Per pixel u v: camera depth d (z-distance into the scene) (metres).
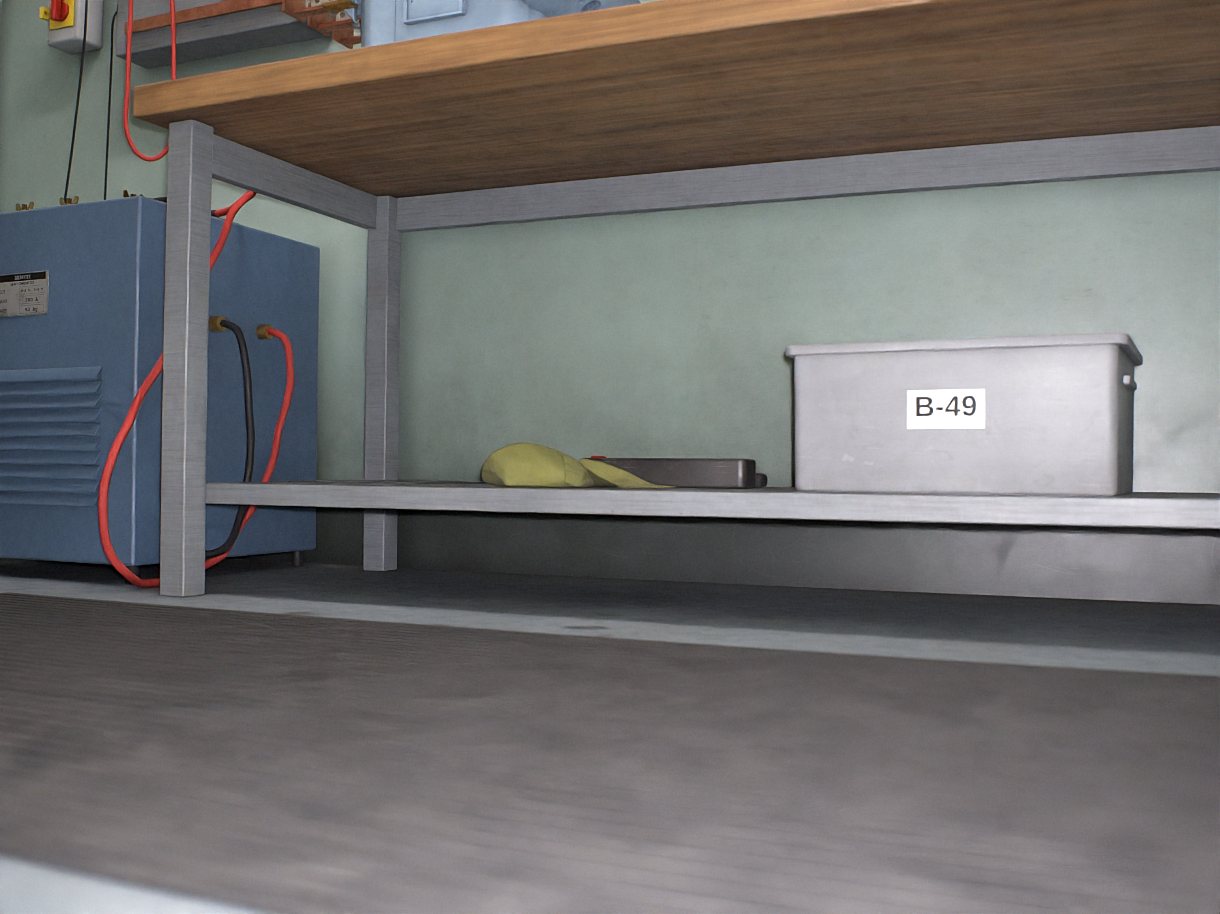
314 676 0.995
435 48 1.430
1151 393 1.676
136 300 1.769
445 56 1.424
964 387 1.351
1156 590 1.669
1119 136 1.648
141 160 2.426
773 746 0.758
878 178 1.781
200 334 1.650
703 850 0.547
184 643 1.172
